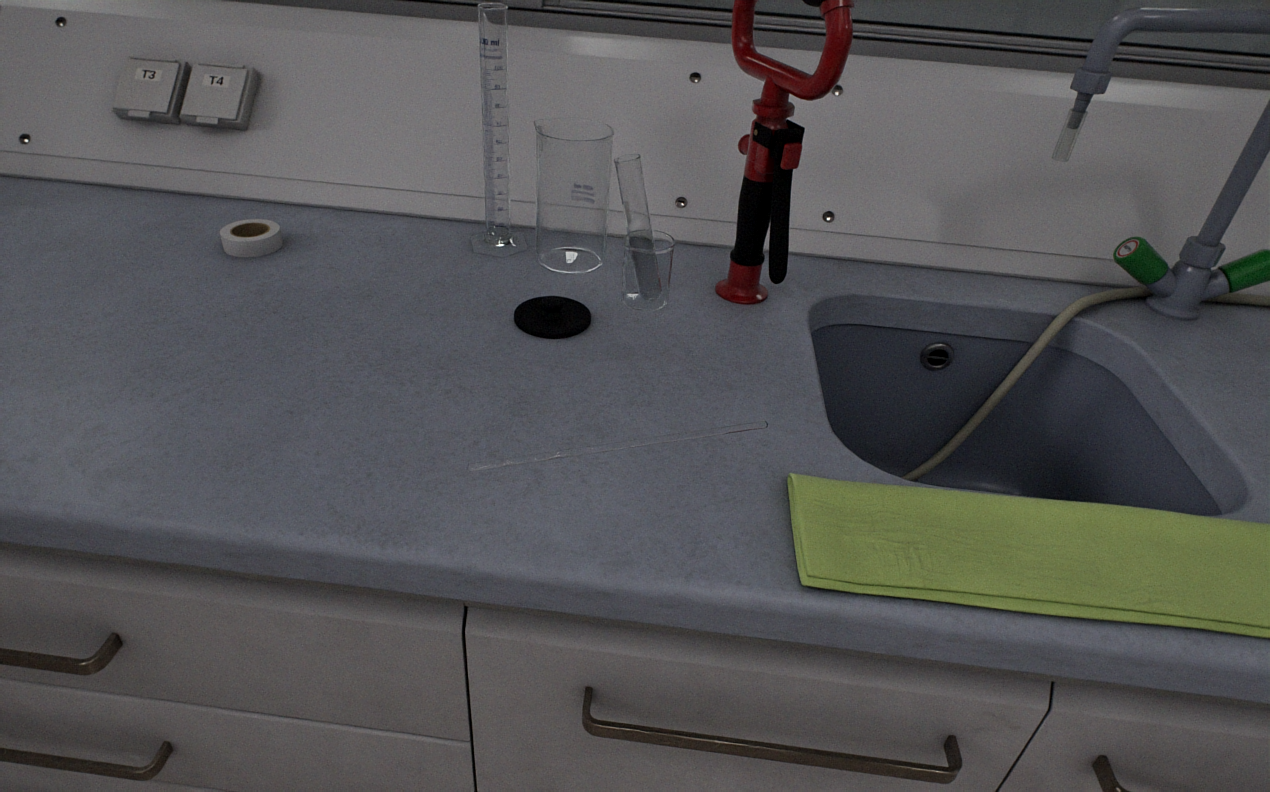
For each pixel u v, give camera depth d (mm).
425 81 1009
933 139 971
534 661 623
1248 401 738
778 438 646
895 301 879
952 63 1031
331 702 688
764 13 1091
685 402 680
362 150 990
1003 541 552
